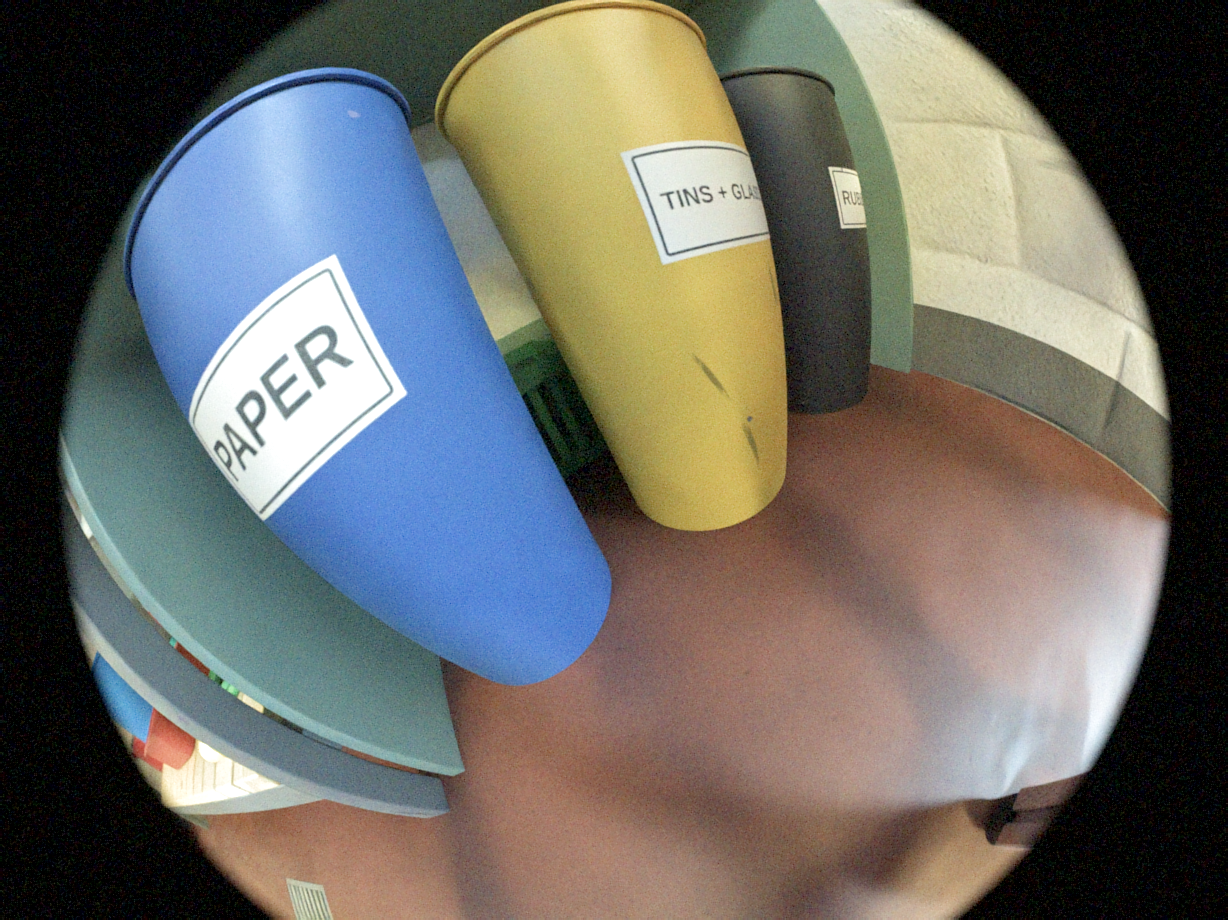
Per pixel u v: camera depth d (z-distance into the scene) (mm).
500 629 180
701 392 204
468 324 145
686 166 115
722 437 228
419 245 106
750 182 135
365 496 109
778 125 149
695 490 266
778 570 239
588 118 94
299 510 94
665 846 105
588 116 93
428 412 123
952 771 55
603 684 218
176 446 62
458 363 136
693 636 226
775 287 189
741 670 190
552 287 183
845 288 251
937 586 156
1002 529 141
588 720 197
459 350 136
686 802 128
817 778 109
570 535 226
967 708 79
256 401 67
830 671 160
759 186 211
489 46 50
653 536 322
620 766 162
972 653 103
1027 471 147
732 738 154
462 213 430
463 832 126
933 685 109
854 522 238
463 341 139
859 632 170
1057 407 123
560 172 119
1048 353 112
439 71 151
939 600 148
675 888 77
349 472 102
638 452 261
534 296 212
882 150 157
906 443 269
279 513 92
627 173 117
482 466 152
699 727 169
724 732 160
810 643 183
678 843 105
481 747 192
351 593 133
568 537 222
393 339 103
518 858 108
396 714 162
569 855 109
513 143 108
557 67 68
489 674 213
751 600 230
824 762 115
